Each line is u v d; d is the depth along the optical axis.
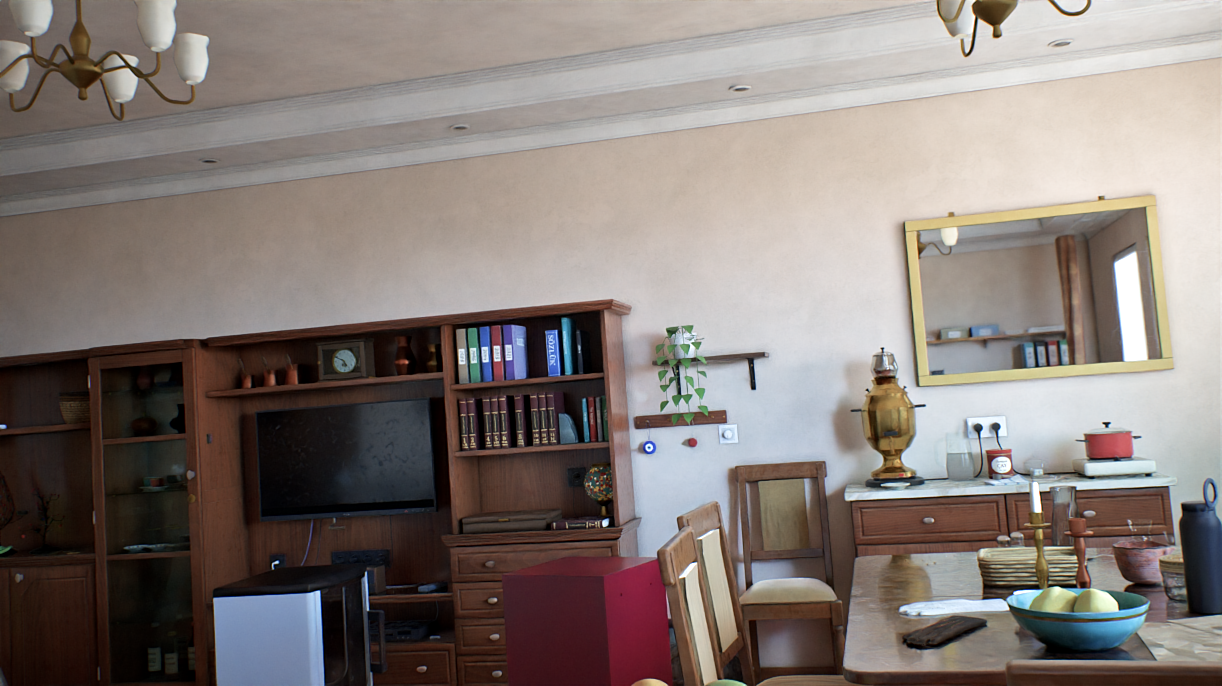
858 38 4.452
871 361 4.824
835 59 4.487
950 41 4.384
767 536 4.799
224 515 5.272
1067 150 4.682
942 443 4.737
